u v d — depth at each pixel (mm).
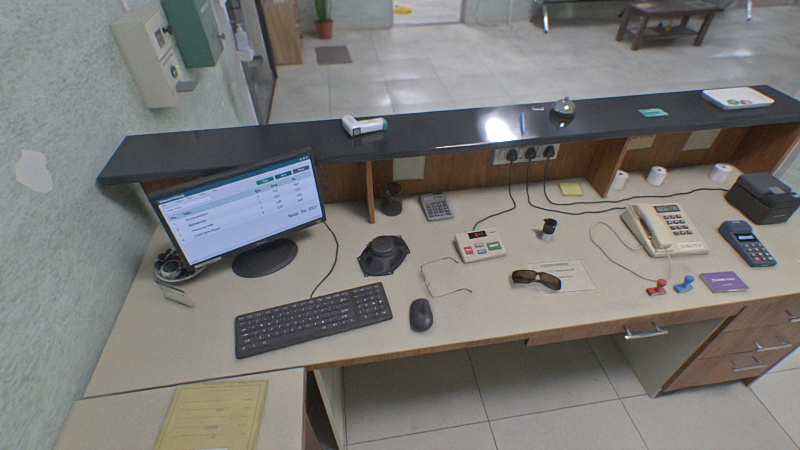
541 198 1573
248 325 1126
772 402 1732
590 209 1522
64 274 1013
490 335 1122
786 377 1815
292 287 1253
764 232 1422
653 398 1749
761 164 1610
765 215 1411
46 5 1056
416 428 1663
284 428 942
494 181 1621
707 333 1410
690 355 1500
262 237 1231
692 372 1572
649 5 4777
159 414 968
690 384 1660
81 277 1073
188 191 1038
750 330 1388
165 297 1228
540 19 5865
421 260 1334
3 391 812
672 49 4929
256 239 1224
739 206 1500
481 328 1139
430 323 1119
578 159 1612
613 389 1780
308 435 1317
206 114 2175
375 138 1299
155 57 1417
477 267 1309
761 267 1301
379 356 1086
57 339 967
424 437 1637
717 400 1741
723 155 1724
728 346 1453
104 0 1327
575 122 1369
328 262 1330
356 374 1839
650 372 1725
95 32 1257
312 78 4345
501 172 1595
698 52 4847
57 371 956
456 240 1362
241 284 1263
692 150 1676
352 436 1642
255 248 1322
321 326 1124
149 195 1002
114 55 1349
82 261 1084
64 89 1089
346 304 1176
